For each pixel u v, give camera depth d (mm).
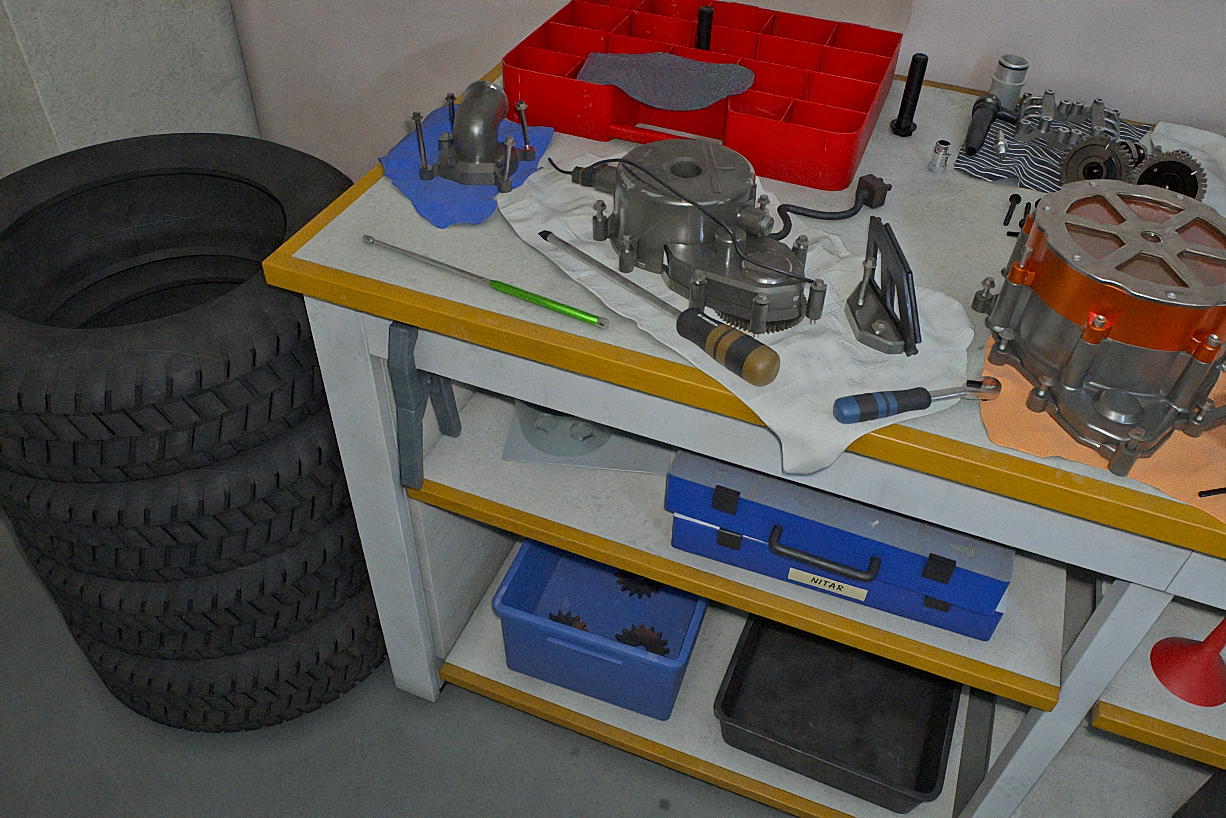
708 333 867
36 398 1024
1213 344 776
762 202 1009
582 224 1034
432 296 939
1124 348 804
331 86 1763
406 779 1499
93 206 1448
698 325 877
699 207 909
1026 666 1047
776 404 837
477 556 1546
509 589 1438
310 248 994
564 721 1469
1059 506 790
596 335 902
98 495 1164
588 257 976
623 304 935
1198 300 764
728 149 1002
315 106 1808
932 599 1041
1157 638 1078
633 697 1447
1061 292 820
